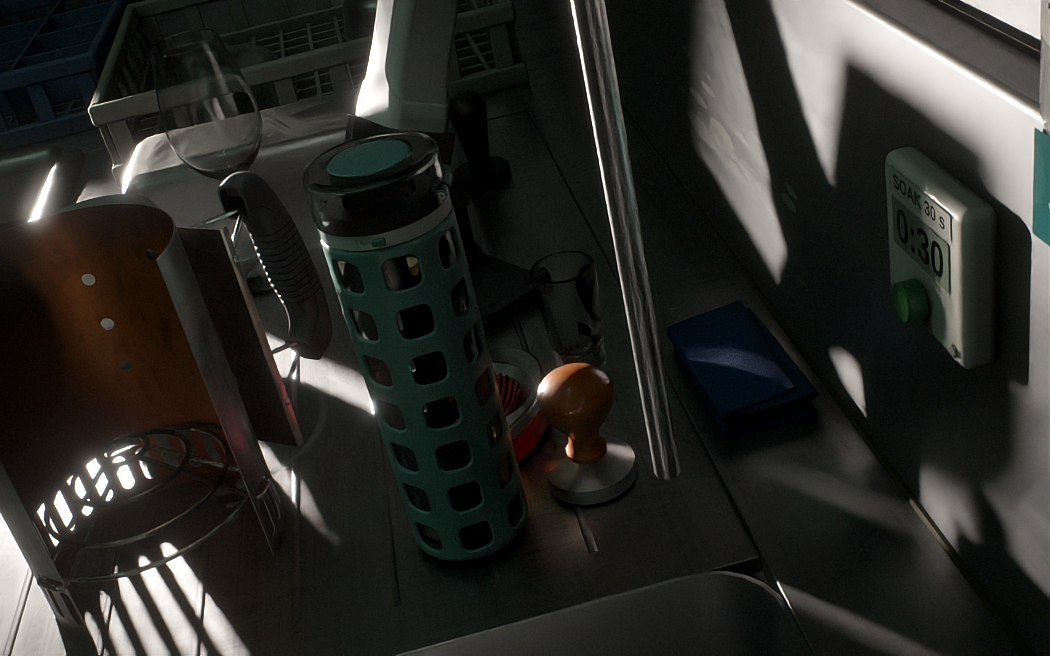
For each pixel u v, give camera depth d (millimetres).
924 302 545
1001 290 513
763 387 777
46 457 787
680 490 743
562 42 1554
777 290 872
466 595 699
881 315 668
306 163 1128
